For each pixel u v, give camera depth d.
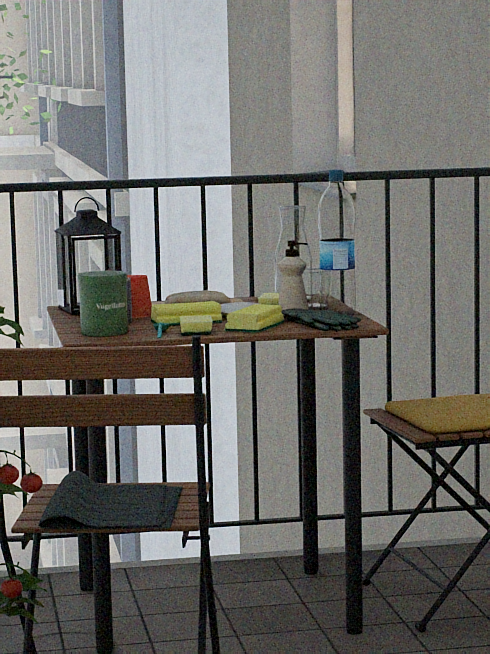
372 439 6.302
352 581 3.876
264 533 8.705
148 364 3.030
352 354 3.795
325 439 7.123
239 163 8.916
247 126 8.623
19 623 4.029
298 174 4.387
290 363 7.800
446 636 3.871
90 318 3.720
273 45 7.836
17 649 3.848
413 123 5.536
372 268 6.176
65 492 3.278
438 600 3.909
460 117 5.024
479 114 4.842
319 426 7.230
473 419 3.927
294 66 7.467
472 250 4.970
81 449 4.210
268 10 7.915
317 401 7.246
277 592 4.223
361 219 6.306
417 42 5.442
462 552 4.532
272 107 7.933
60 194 4.300
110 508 3.271
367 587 4.247
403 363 5.808
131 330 3.808
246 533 9.270
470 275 5.002
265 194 8.218
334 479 6.986
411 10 5.494
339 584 4.277
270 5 7.861
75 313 4.062
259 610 4.086
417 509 4.274
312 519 4.341
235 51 8.872
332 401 6.952
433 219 4.480
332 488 7.033
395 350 5.906
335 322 3.729
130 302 3.912
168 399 3.050
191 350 3.019
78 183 4.289
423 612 4.044
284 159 7.708
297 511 7.804
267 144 8.103
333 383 6.917
